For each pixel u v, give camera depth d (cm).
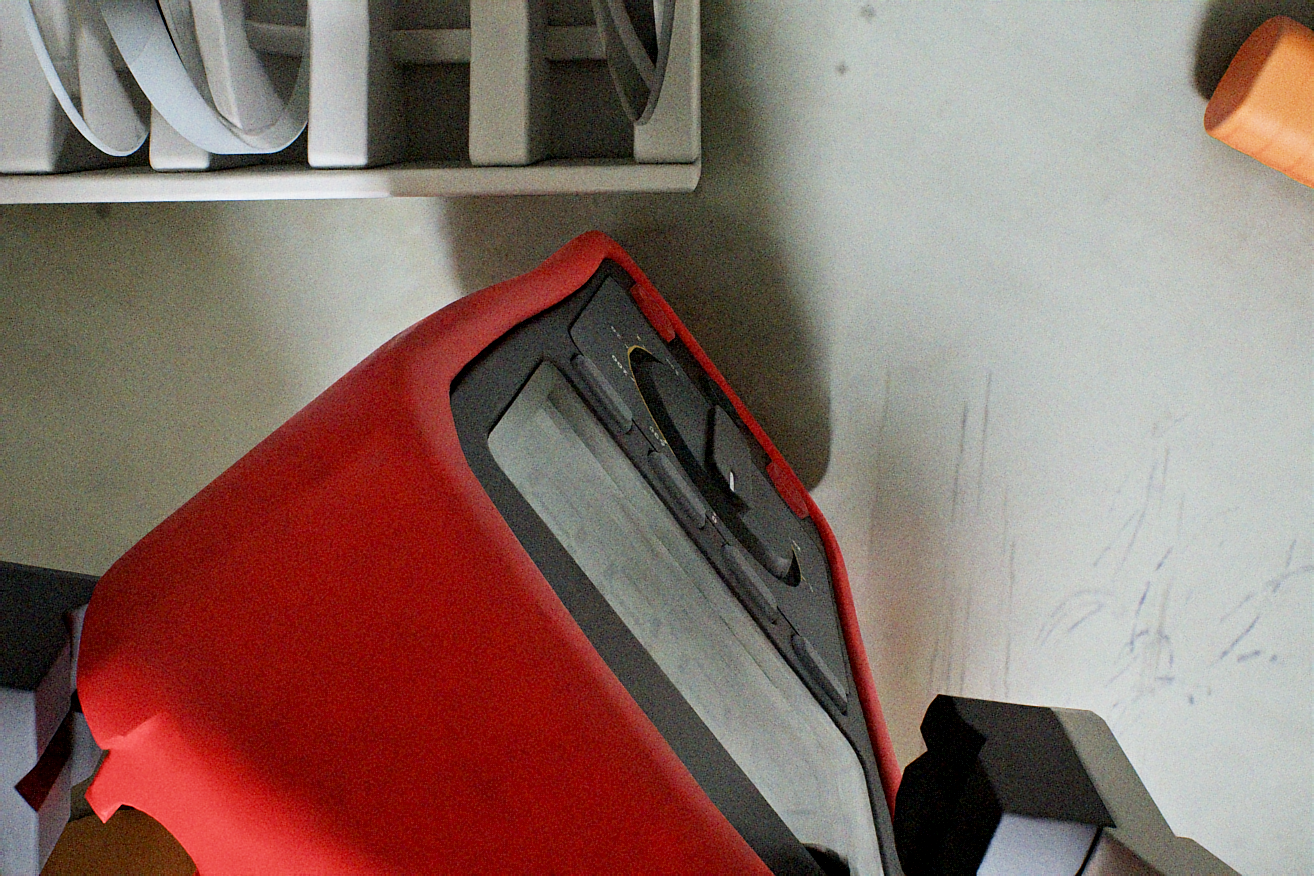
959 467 20.9
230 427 21.7
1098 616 21.4
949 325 20.3
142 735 8.6
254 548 7.9
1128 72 19.0
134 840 22.1
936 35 19.1
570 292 14.3
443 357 9.0
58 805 9.3
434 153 19.7
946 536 21.3
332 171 17.5
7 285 21.4
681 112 17.1
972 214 19.8
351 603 7.8
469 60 18.8
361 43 17.5
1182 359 20.2
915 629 21.8
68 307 21.4
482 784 7.9
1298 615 21.2
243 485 8.4
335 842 8.2
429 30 18.7
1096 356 20.3
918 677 22.0
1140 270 19.8
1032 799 9.5
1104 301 20.0
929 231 19.9
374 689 7.9
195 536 8.4
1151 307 20.0
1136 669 21.7
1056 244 19.8
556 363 12.3
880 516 21.3
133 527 22.4
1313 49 17.4
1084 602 21.4
